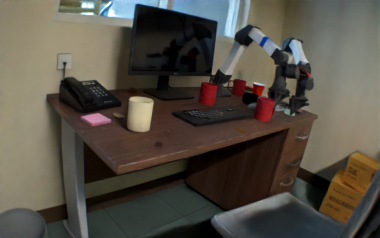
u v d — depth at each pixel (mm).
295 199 1093
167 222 1509
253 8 1873
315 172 2200
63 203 1291
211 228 1518
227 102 1431
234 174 1598
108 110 975
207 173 1761
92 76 1198
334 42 1932
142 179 1665
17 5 814
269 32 2132
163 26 1171
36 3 872
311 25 2058
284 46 1523
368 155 1820
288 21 2214
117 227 1378
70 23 1022
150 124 846
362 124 1844
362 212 468
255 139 1465
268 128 1095
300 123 1357
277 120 1251
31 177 1111
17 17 835
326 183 2125
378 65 1676
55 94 1065
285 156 1409
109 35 1184
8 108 938
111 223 1398
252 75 2151
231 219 902
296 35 2182
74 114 871
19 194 1079
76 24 1044
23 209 931
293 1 2137
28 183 1106
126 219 1462
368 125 1804
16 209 914
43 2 893
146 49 1144
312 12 2026
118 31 1209
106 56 1214
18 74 928
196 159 1821
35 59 965
